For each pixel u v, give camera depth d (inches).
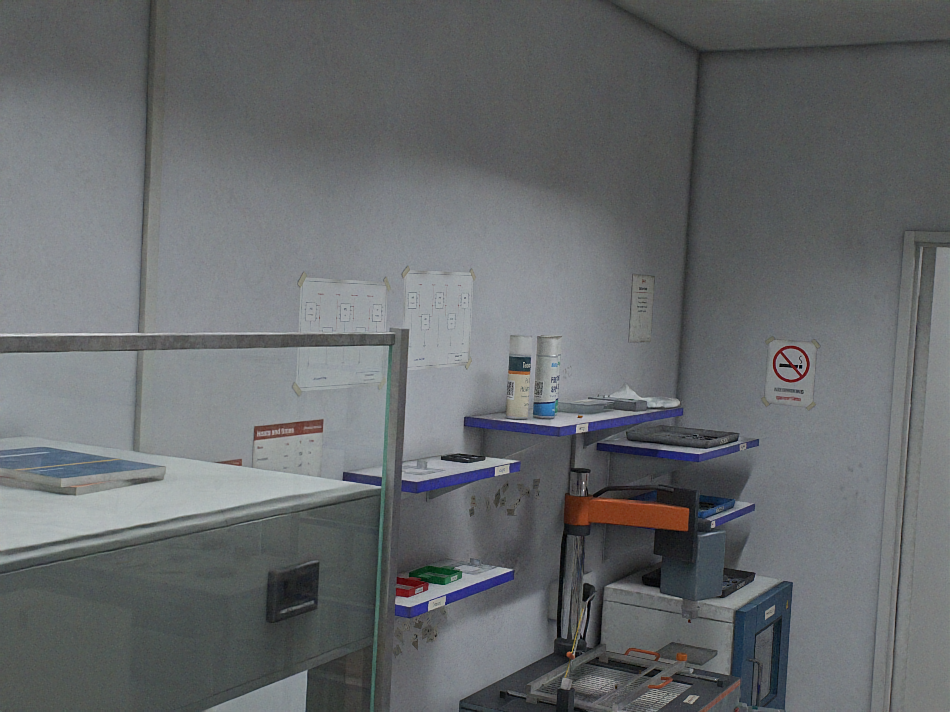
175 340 46.64
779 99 158.51
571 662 112.11
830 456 156.48
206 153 83.86
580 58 132.58
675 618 141.47
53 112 72.56
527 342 115.95
